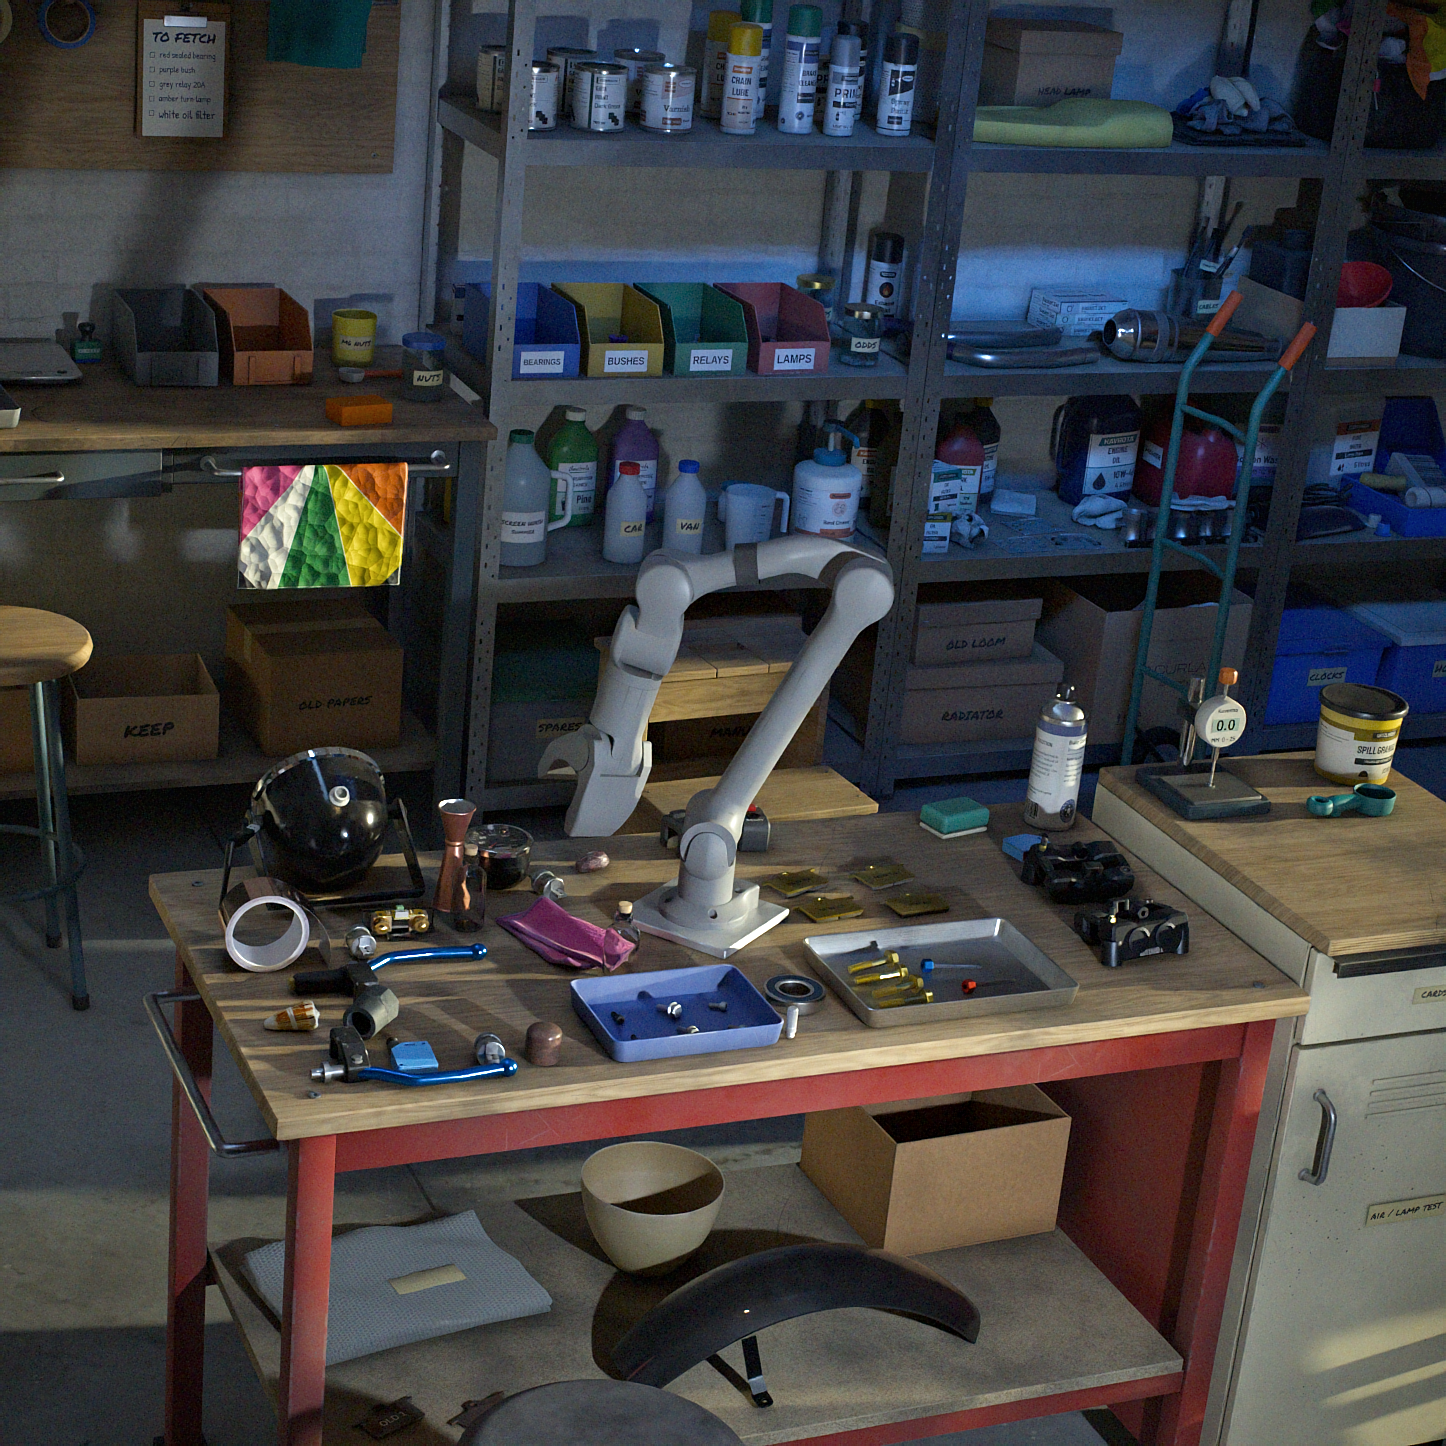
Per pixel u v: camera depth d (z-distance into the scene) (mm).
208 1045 3353
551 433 5745
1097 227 6066
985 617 5878
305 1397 2958
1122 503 6019
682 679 5169
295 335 5278
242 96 5229
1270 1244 3458
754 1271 3322
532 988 3119
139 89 5132
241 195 5316
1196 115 5697
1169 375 5728
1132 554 5856
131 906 5049
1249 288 6057
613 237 5640
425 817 5539
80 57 5089
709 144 5152
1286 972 3370
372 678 5295
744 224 5741
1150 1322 3574
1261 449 6245
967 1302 3447
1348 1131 3438
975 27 5269
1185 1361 3456
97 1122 4331
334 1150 2860
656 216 5659
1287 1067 3387
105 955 4860
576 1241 3575
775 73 5645
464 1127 2917
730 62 5216
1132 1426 3632
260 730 5291
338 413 4958
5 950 4843
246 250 5359
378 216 5435
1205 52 6010
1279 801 3683
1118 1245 3636
